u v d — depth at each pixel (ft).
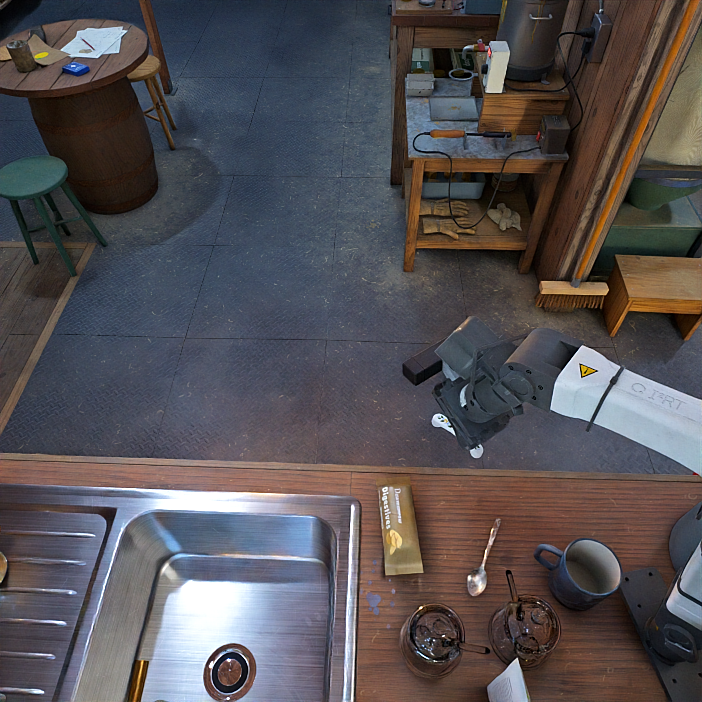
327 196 9.731
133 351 7.560
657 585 2.721
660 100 5.467
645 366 7.304
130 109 8.517
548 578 2.756
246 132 11.117
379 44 13.679
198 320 7.907
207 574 3.356
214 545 3.340
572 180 6.945
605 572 2.653
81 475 3.169
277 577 3.341
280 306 8.063
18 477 3.164
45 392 7.143
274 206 9.566
